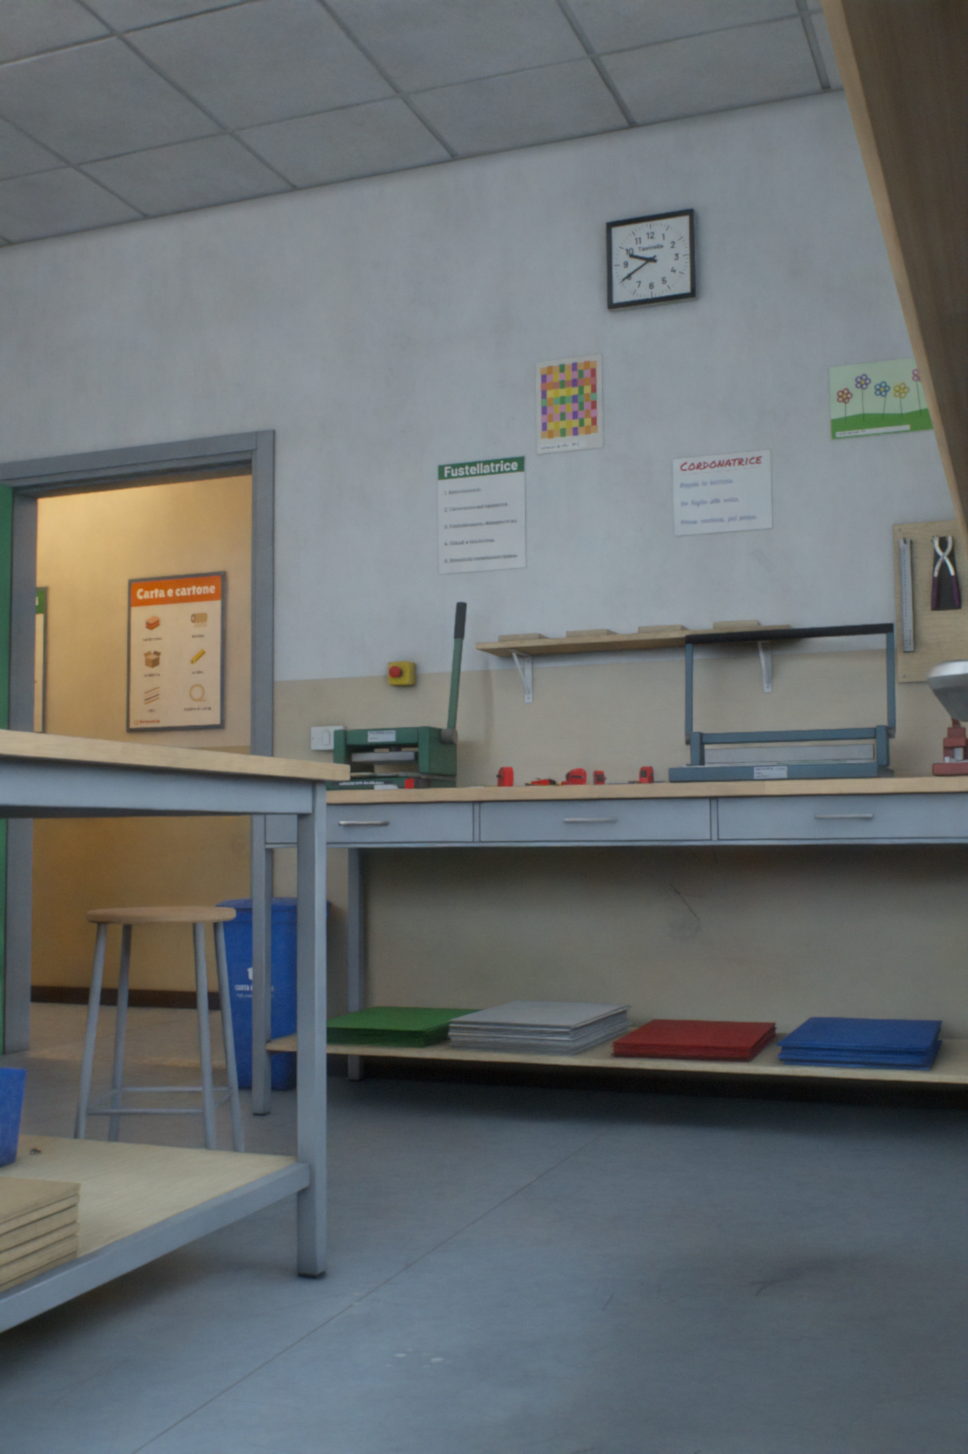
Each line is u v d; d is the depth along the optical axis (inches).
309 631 189.89
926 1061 138.79
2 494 206.43
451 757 174.30
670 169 176.66
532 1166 132.17
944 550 161.50
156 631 267.64
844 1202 117.88
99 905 268.35
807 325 169.34
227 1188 91.89
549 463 179.60
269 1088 158.73
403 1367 81.77
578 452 178.35
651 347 175.95
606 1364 81.96
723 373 172.53
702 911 168.91
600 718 174.93
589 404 178.13
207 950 259.55
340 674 187.84
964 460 15.65
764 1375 79.98
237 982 175.85
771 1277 97.94
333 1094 170.71
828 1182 124.80
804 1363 81.74
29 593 214.01
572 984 173.86
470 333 184.66
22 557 212.79
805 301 169.62
